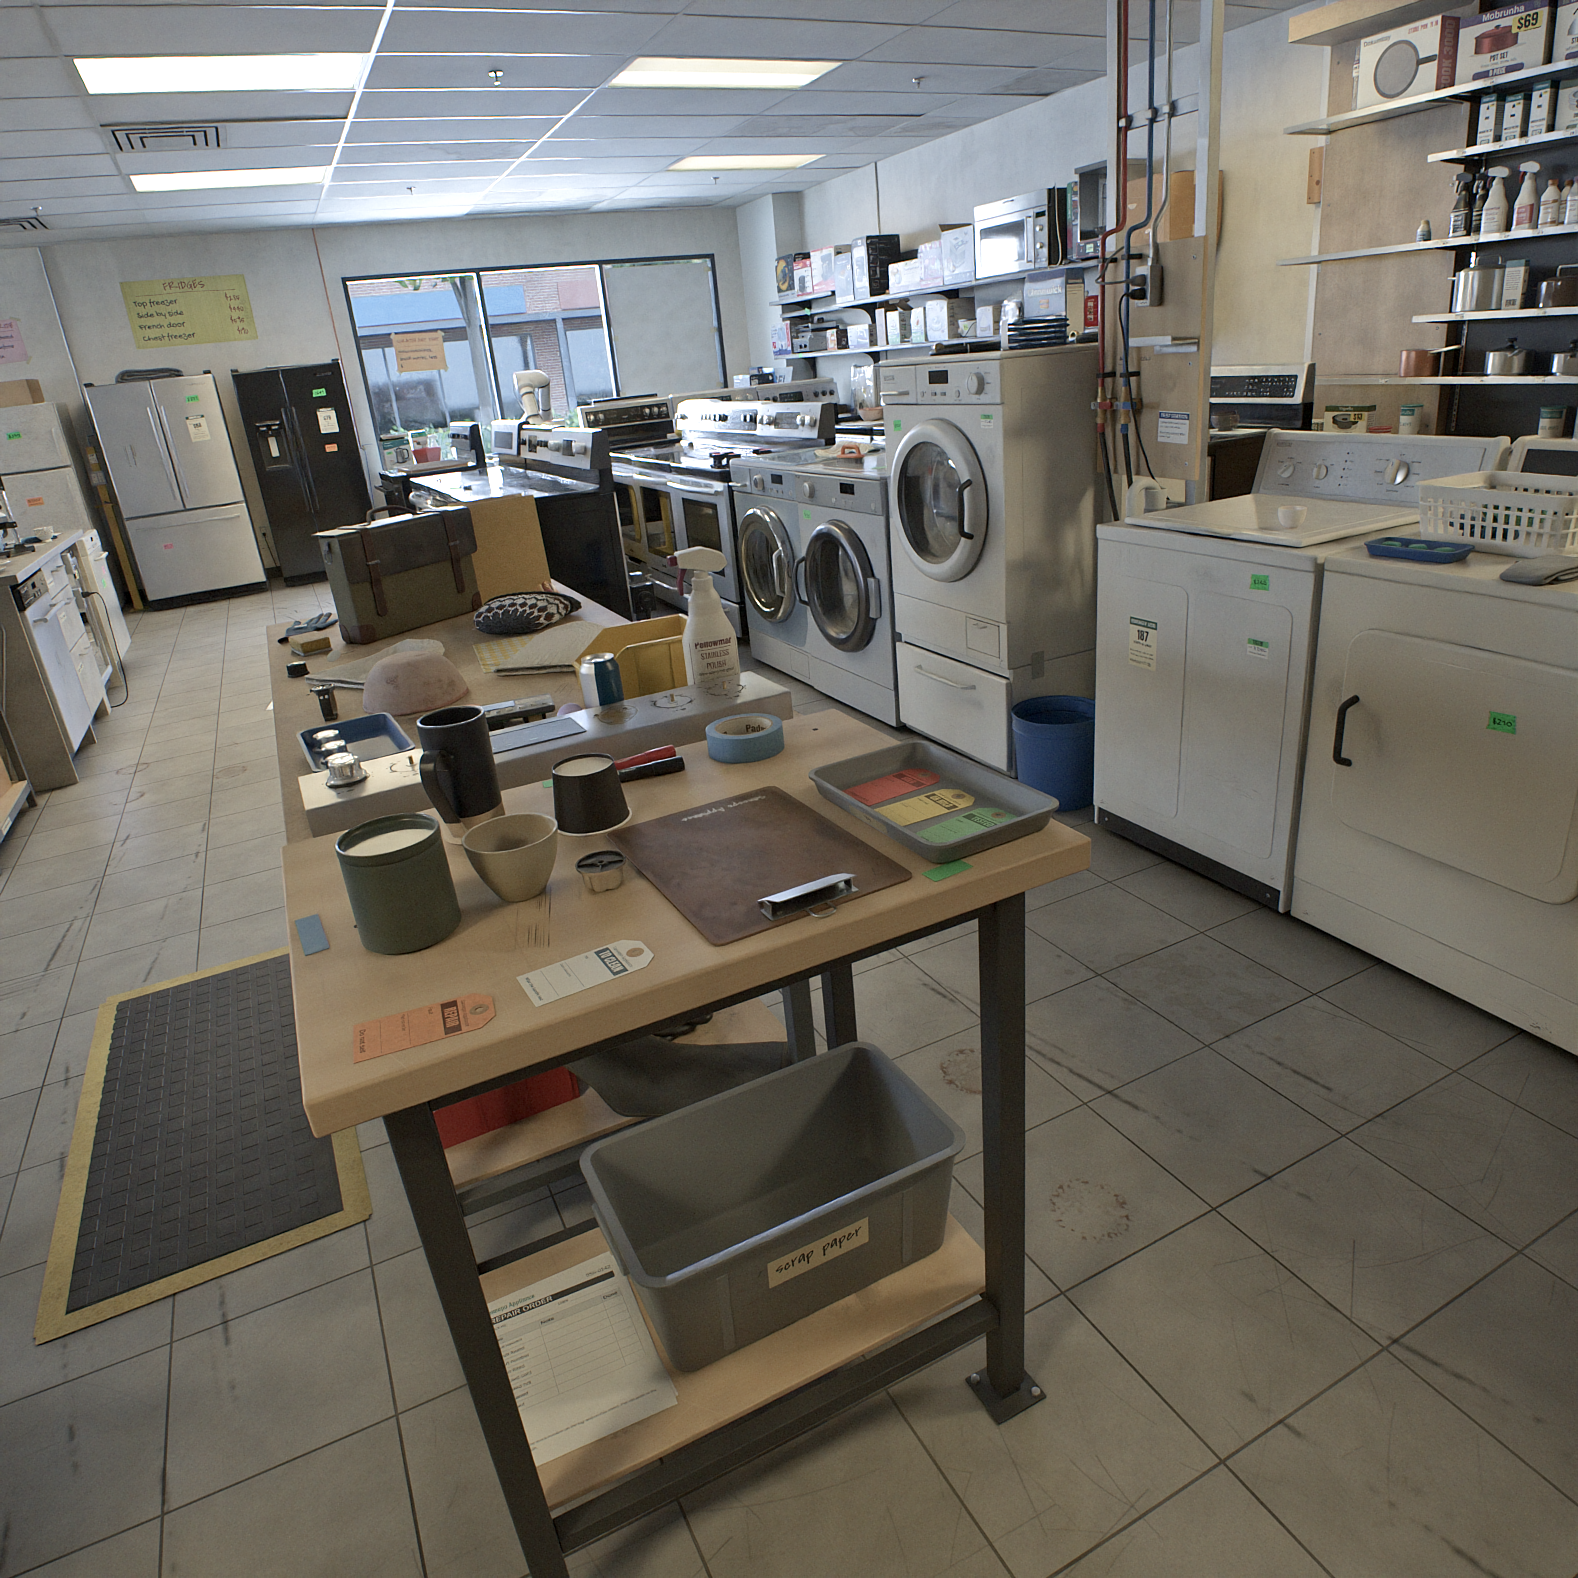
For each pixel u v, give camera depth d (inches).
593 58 193.09
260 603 324.13
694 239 399.10
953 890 41.55
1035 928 105.05
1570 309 155.25
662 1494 48.06
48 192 244.61
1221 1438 54.86
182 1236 75.34
